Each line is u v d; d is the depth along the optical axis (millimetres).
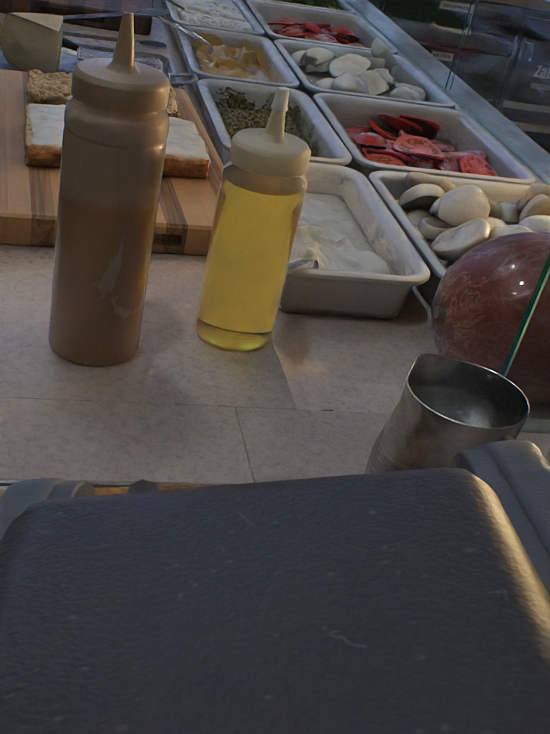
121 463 644
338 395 853
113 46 1555
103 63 640
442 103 1586
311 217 1115
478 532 53
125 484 627
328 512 56
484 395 637
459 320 830
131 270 696
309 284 940
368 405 848
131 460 649
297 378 865
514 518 107
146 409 703
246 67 1639
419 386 636
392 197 1138
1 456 628
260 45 1721
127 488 563
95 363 734
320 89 1496
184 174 1015
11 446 639
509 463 119
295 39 1769
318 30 1915
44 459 633
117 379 730
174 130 1064
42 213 881
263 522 56
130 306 717
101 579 51
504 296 802
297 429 715
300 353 905
